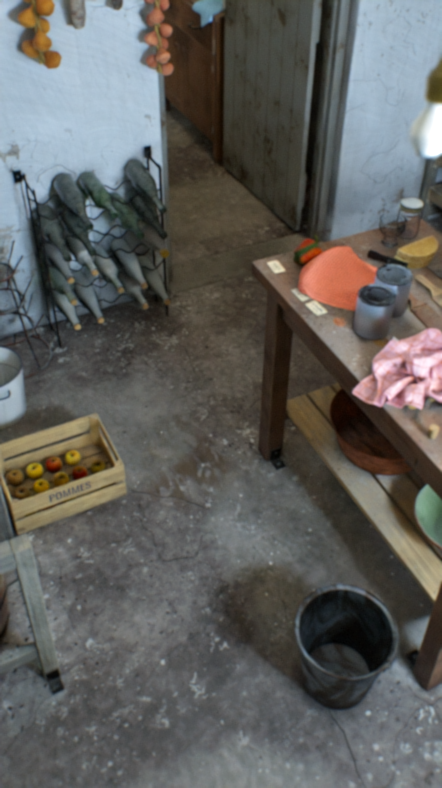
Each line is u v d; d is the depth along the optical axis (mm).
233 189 4519
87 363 3344
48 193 3166
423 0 3456
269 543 2676
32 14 2649
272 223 4251
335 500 2823
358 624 2325
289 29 3652
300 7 3525
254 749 2170
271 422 2817
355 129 3705
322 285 2350
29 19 2641
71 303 3139
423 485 2582
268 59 3889
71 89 2959
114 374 3296
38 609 2075
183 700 2267
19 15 2643
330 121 3692
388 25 3448
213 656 2369
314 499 2824
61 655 2360
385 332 2185
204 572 2585
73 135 3069
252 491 2842
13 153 3002
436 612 2117
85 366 3329
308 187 4452
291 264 2461
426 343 2086
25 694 2269
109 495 2772
